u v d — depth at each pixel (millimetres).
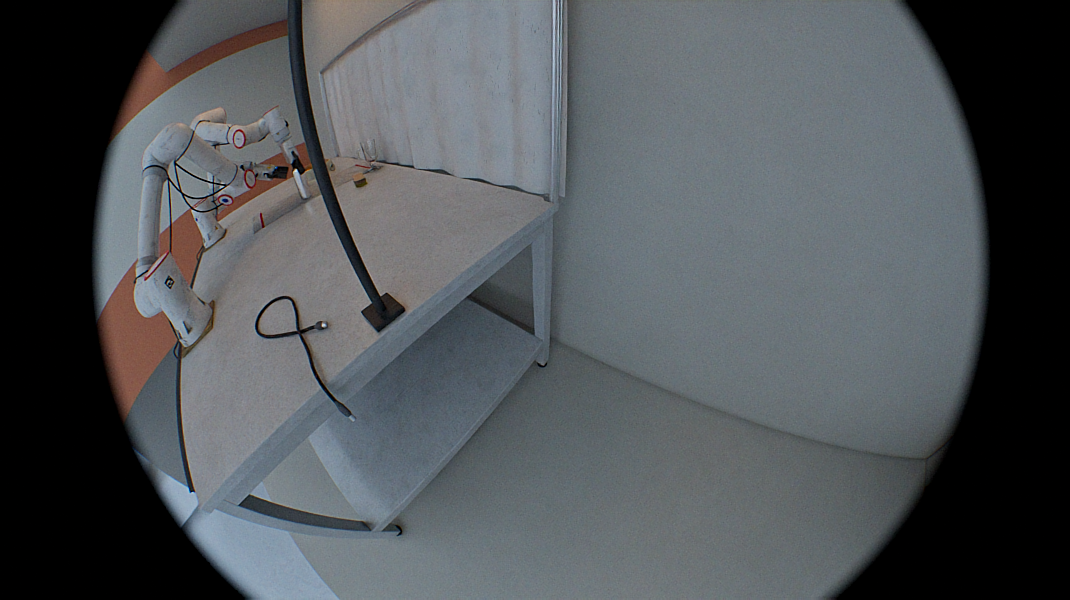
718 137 504
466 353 998
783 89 345
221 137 437
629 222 772
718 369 852
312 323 365
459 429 750
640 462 829
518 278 1231
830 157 343
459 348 1016
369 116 1079
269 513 153
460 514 666
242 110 1398
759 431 821
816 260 472
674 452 841
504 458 867
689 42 412
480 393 863
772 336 654
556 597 401
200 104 820
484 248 545
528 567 509
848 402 499
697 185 598
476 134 787
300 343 327
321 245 568
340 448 617
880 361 368
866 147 258
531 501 727
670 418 968
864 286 381
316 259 518
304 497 534
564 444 916
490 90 654
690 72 455
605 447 896
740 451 773
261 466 170
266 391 242
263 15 842
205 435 122
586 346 1231
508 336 1070
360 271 329
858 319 419
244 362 267
